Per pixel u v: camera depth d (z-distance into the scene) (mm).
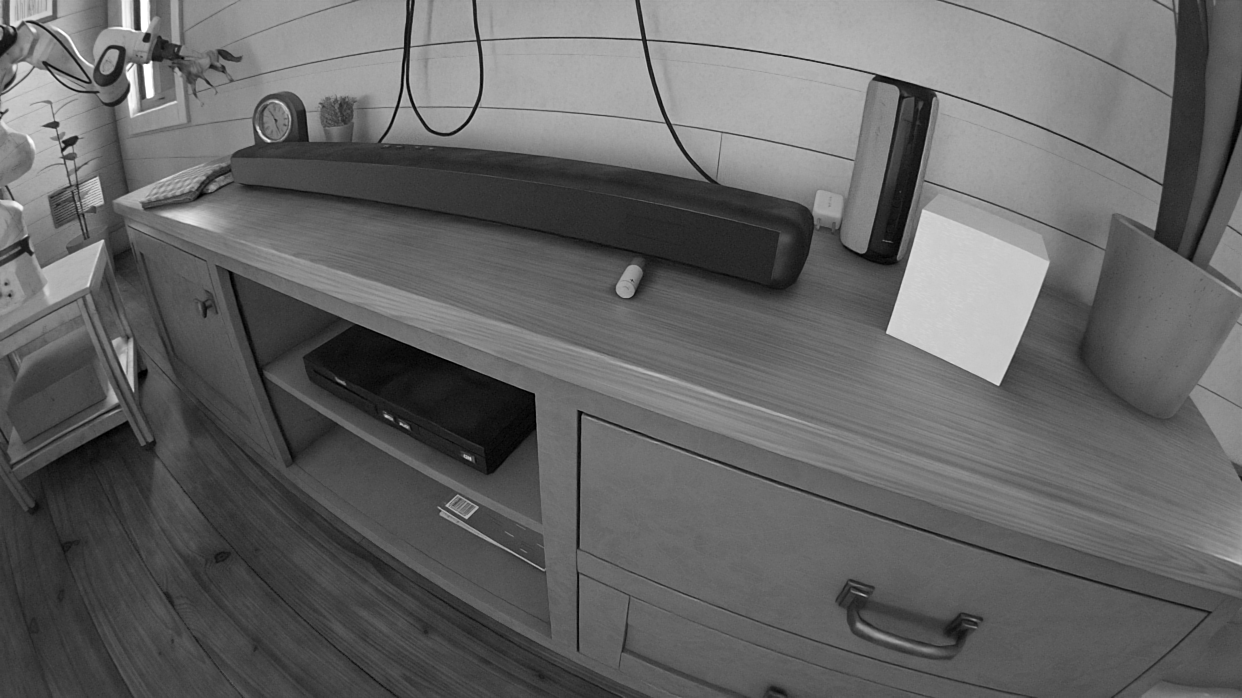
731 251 394
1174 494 214
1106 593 238
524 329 342
